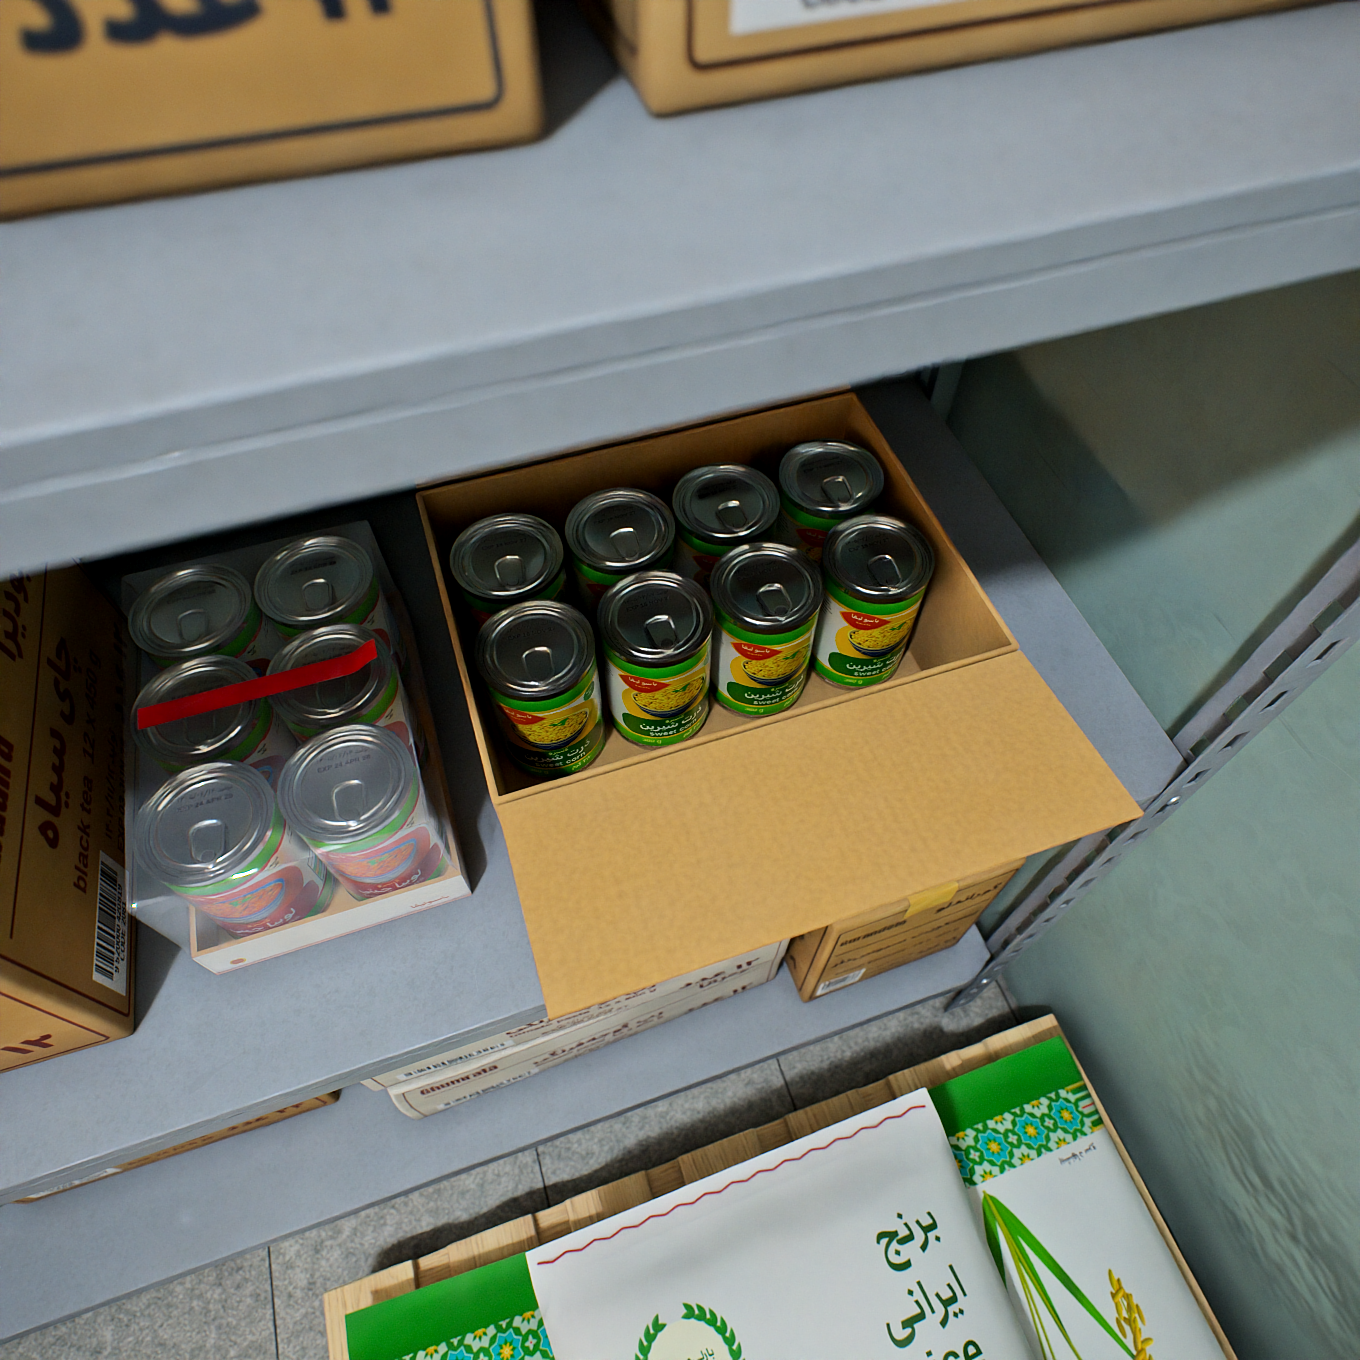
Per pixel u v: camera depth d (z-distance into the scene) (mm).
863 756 503
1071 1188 834
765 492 634
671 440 648
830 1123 968
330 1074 534
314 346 178
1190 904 782
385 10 186
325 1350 964
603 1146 1070
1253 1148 790
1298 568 588
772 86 226
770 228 201
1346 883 619
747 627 570
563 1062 980
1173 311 628
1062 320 227
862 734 513
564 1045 915
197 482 183
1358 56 247
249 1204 913
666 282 190
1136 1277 794
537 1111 962
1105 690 683
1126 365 684
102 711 600
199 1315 979
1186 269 227
